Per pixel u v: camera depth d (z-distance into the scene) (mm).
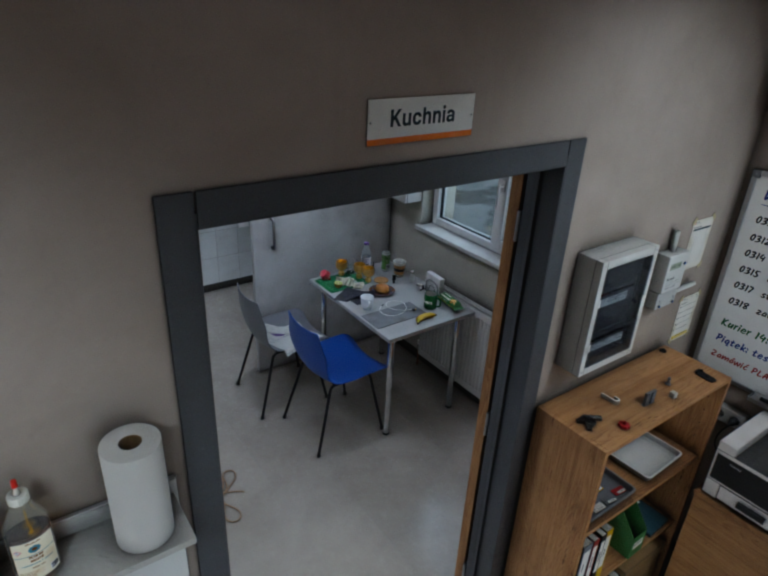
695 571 2430
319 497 3205
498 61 1367
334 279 3971
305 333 3261
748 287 2403
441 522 3085
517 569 2339
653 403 2092
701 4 1735
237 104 1053
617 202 1881
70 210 961
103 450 1073
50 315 1006
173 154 1022
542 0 1374
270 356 4238
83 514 1181
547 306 1864
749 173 2318
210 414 1270
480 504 2322
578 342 1938
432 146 1351
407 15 1183
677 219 2151
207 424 1276
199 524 1372
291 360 4365
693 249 2316
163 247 1068
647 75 1716
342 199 1254
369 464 3448
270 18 1029
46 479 1117
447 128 1353
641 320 2295
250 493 3210
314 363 3327
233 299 5242
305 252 4068
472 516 2410
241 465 3398
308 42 1085
